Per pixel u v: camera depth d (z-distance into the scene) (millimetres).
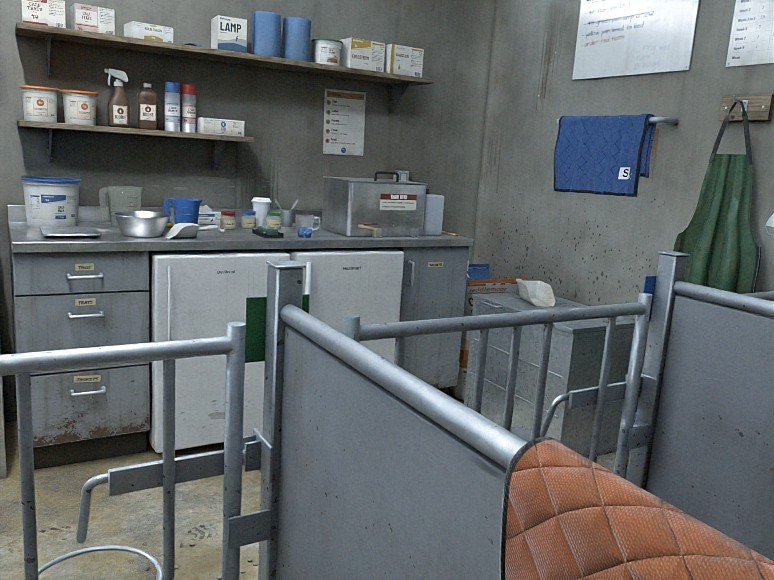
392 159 3672
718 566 445
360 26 3421
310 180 3452
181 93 2947
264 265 2732
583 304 3329
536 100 3555
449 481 734
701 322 1611
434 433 756
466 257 3318
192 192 3161
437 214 3274
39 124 2596
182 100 2946
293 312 1102
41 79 2758
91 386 2533
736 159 2548
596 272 3247
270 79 3241
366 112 3535
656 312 1702
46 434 2485
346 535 966
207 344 1096
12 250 2285
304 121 3371
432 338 3313
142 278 2546
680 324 1661
